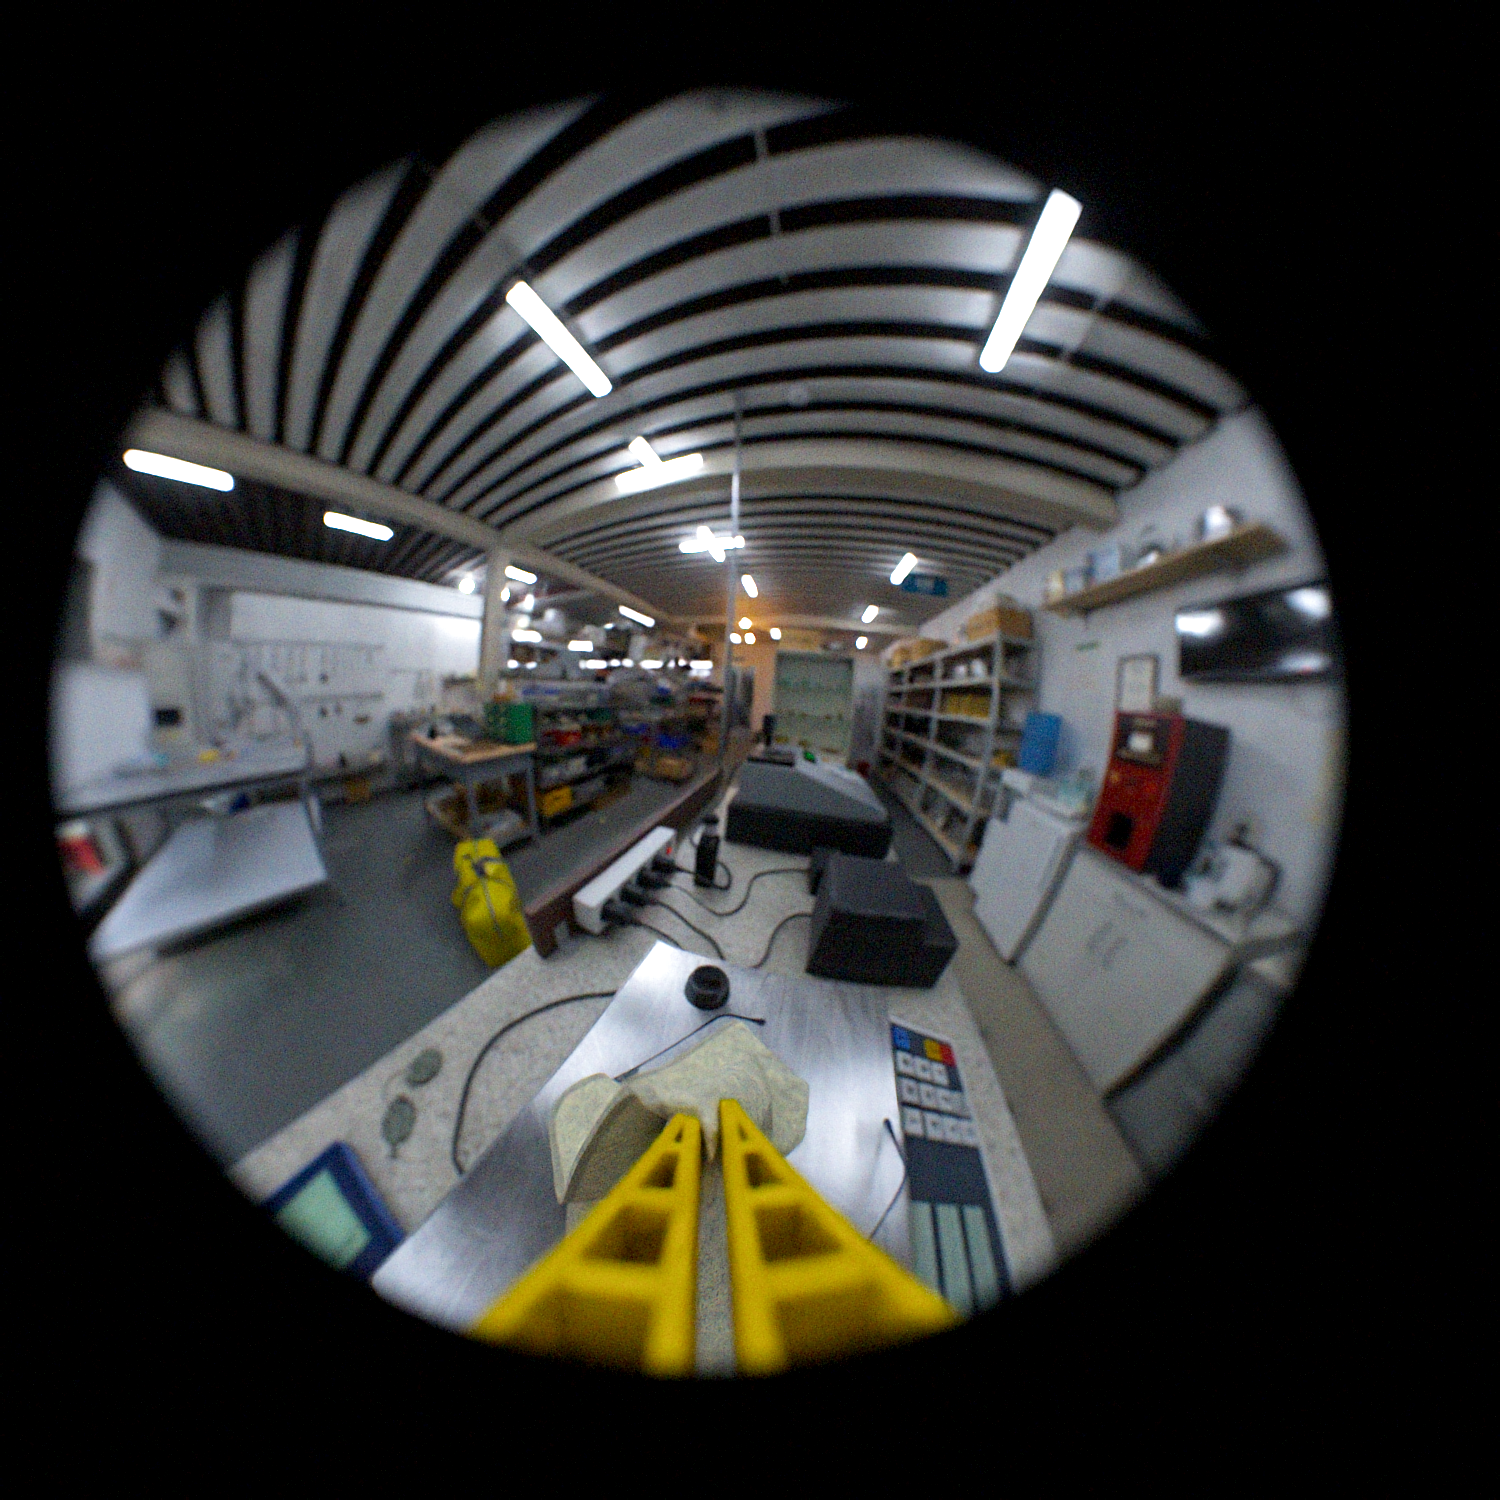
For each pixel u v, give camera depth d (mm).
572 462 1302
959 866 1768
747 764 647
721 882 515
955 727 2687
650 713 4020
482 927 866
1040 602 1217
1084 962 379
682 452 1277
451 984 716
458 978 758
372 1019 405
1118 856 399
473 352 406
